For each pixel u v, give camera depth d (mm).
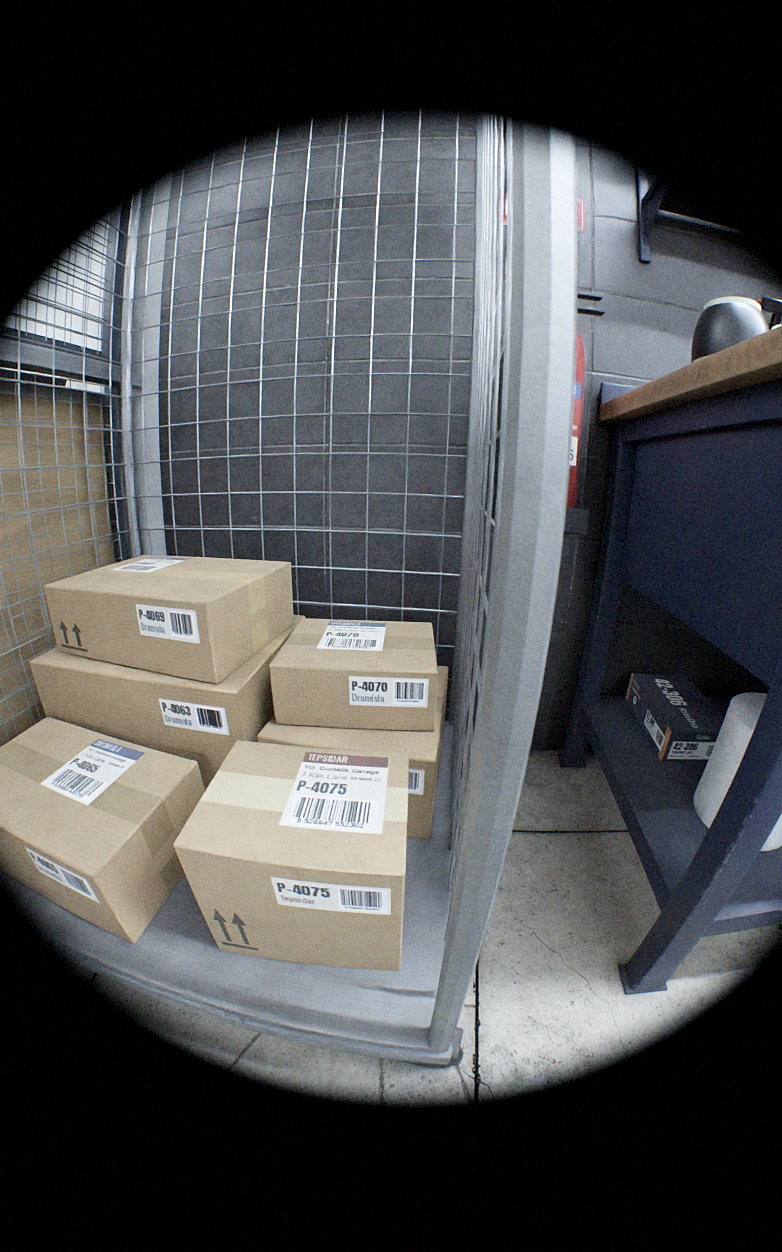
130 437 778
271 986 355
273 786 420
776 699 336
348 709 591
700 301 727
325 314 833
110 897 344
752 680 994
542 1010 464
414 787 559
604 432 856
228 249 791
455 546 973
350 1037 311
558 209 107
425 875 526
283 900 343
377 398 886
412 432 903
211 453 958
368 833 368
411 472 931
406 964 396
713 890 383
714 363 398
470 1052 410
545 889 685
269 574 669
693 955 512
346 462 937
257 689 600
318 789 422
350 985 367
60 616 570
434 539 973
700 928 409
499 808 182
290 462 949
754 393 371
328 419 910
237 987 347
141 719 562
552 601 156
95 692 555
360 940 364
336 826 374
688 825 580
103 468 913
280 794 409
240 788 411
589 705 973
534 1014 459
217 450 954
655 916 600
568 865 737
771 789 332
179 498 1001
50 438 729
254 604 629
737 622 438
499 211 266
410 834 590
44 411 697
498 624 161
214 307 841
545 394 128
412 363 854
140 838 404
